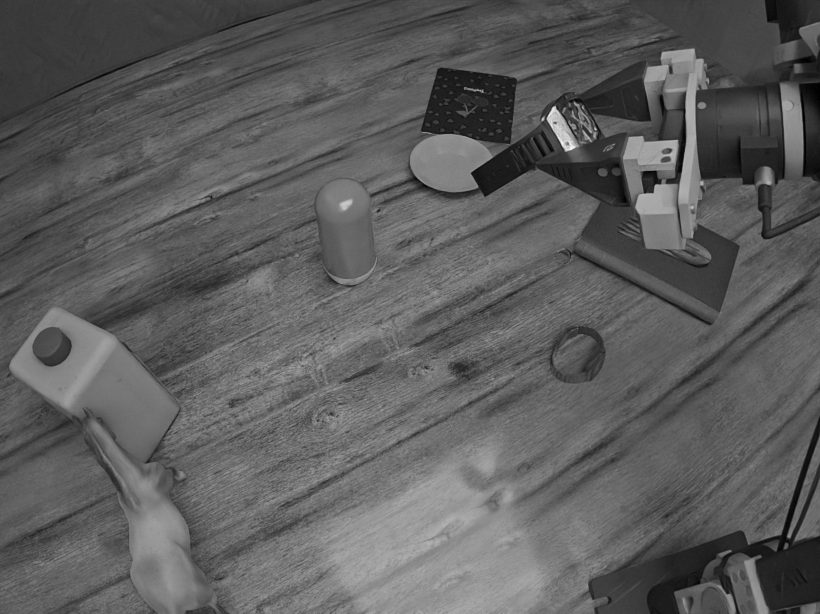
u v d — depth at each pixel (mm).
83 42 860
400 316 636
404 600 470
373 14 1009
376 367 601
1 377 589
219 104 857
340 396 582
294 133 812
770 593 290
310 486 529
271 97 863
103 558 483
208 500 520
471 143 772
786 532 305
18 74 822
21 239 708
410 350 612
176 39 952
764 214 245
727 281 633
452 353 610
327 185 560
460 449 550
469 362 603
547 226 709
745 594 310
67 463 535
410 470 539
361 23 990
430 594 473
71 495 516
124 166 782
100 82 913
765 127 252
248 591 473
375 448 551
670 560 473
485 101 851
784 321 628
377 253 686
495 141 797
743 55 1440
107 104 873
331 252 600
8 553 477
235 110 847
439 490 527
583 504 516
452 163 767
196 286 660
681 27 1601
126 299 650
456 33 968
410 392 585
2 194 761
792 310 637
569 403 576
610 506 514
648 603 450
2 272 676
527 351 610
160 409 525
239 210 727
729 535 482
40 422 560
